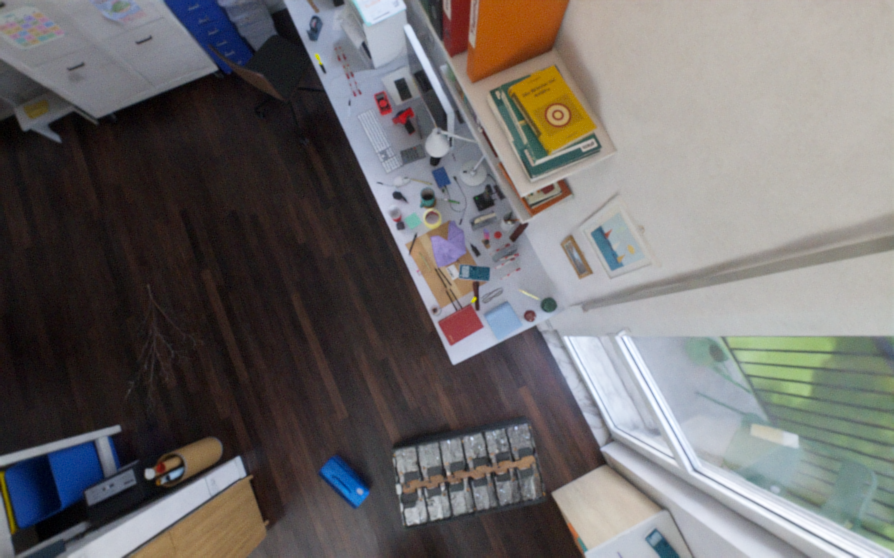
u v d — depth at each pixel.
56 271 2.762
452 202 2.047
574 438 2.542
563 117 0.924
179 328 2.660
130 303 2.717
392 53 2.166
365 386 2.607
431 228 2.021
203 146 2.946
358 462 2.516
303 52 2.578
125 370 2.629
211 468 2.510
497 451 2.397
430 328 2.680
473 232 2.024
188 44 2.646
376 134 2.119
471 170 2.037
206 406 2.584
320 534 2.435
